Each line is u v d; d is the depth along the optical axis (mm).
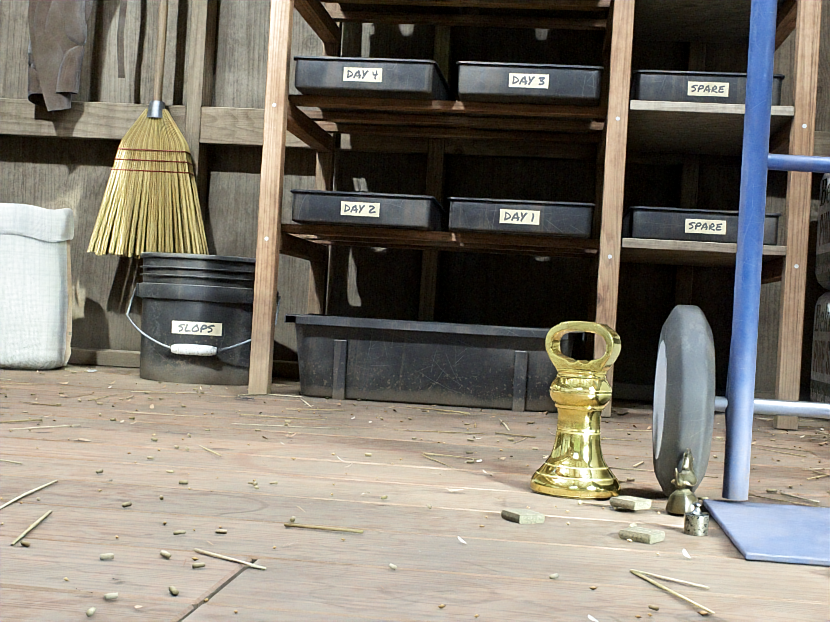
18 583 738
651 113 2330
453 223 2342
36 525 917
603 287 2298
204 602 736
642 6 2549
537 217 2321
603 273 2298
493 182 2992
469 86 2338
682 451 1179
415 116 2611
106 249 2944
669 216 2306
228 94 3066
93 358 3005
